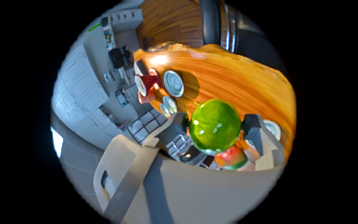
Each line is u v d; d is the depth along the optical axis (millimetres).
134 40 1152
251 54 121
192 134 57
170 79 248
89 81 774
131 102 1635
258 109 87
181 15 365
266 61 80
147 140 57
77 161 487
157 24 623
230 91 126
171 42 161
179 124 61
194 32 495
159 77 295
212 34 106
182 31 562
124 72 1156
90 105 1000
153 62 264
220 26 78
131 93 1506
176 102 331
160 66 252
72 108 600
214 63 116
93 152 1242
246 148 149
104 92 1171
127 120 2446
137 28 878
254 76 67
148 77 281
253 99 89
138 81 325
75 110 683
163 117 1190
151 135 59
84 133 1013
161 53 200
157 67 269
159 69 269
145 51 253
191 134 59
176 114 71
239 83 100
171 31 637
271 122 56
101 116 1341
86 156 873
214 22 73
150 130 1083
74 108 649
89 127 1119
